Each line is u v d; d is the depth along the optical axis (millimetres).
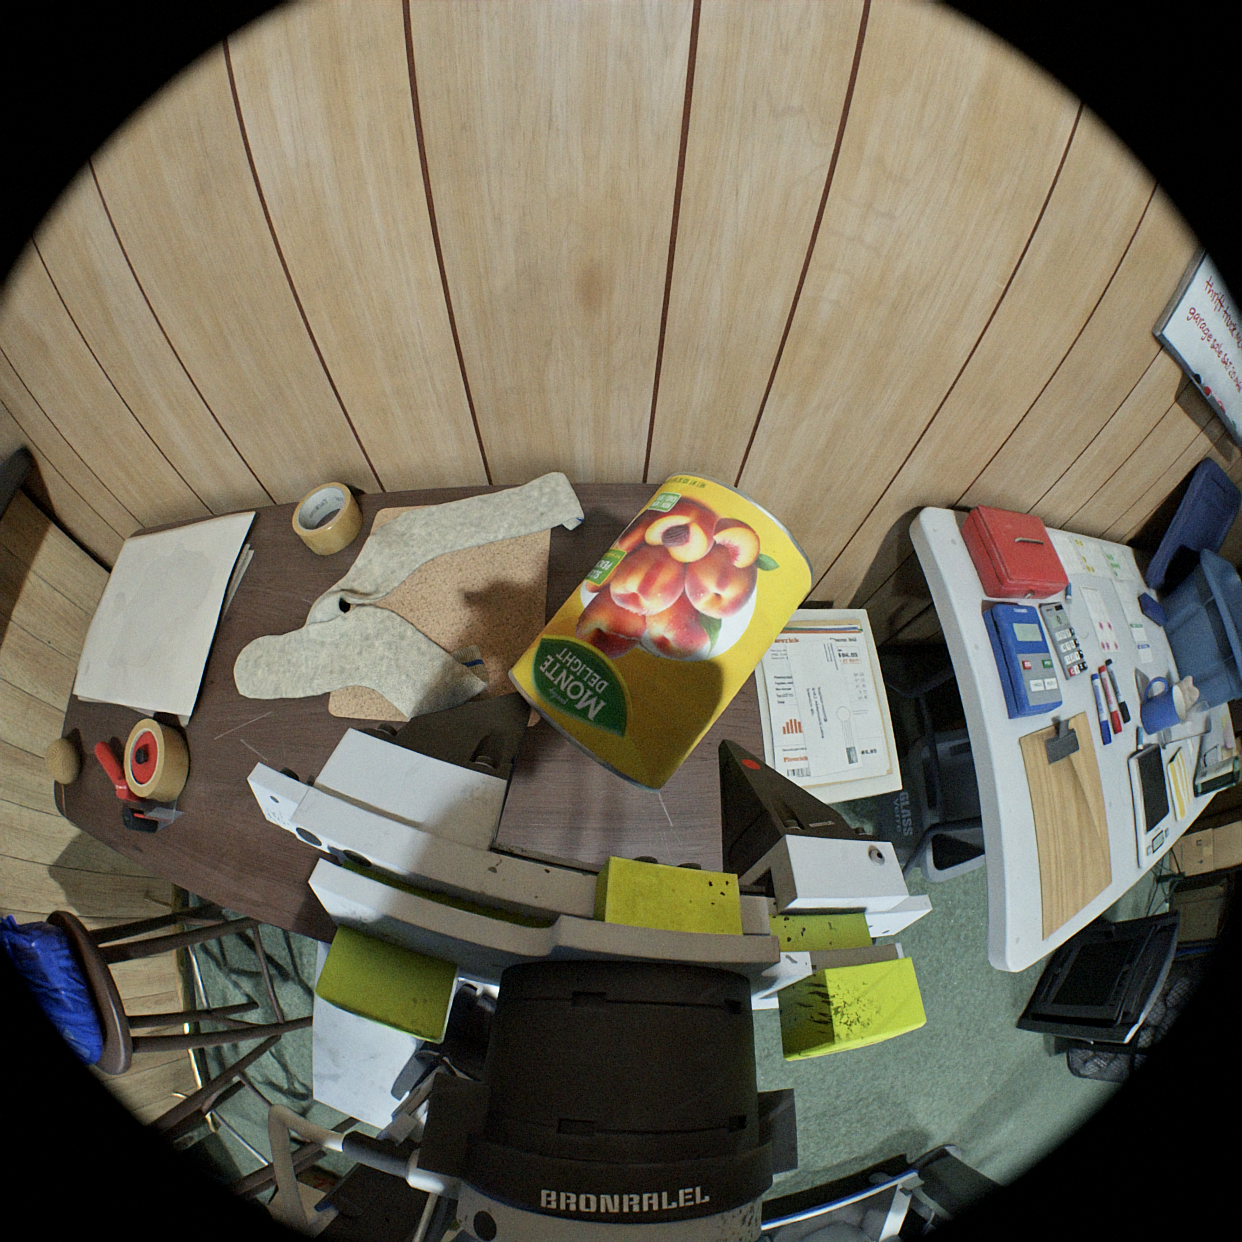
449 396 497
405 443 558
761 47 142
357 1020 320
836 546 799
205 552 537
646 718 142
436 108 191
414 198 270
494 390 496
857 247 312
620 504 606
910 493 651
